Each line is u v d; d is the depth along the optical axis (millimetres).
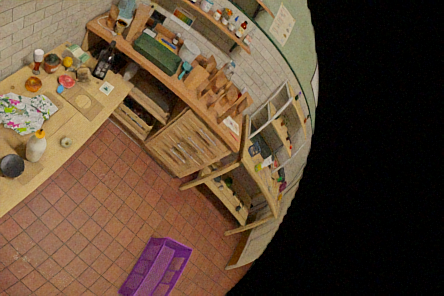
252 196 907
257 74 849
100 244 1211
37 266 1117
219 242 913
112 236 1246
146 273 838
